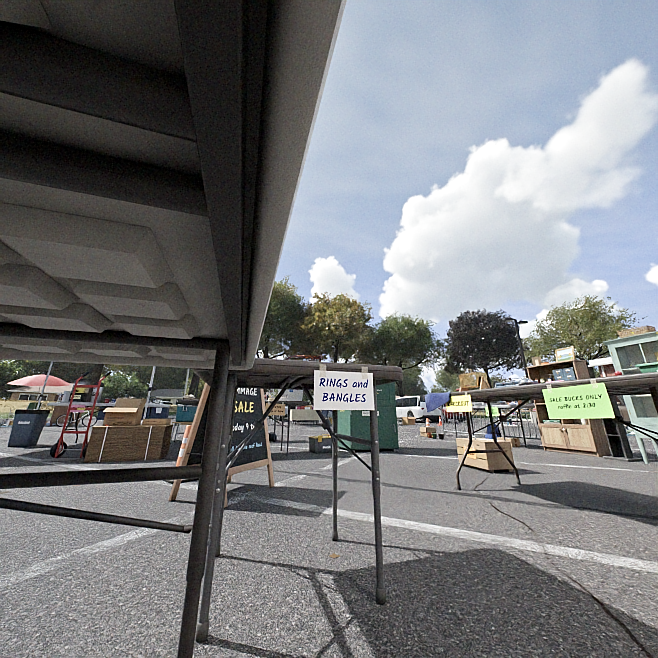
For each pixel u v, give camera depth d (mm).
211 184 163
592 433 4016
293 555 1158
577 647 706
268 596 897
